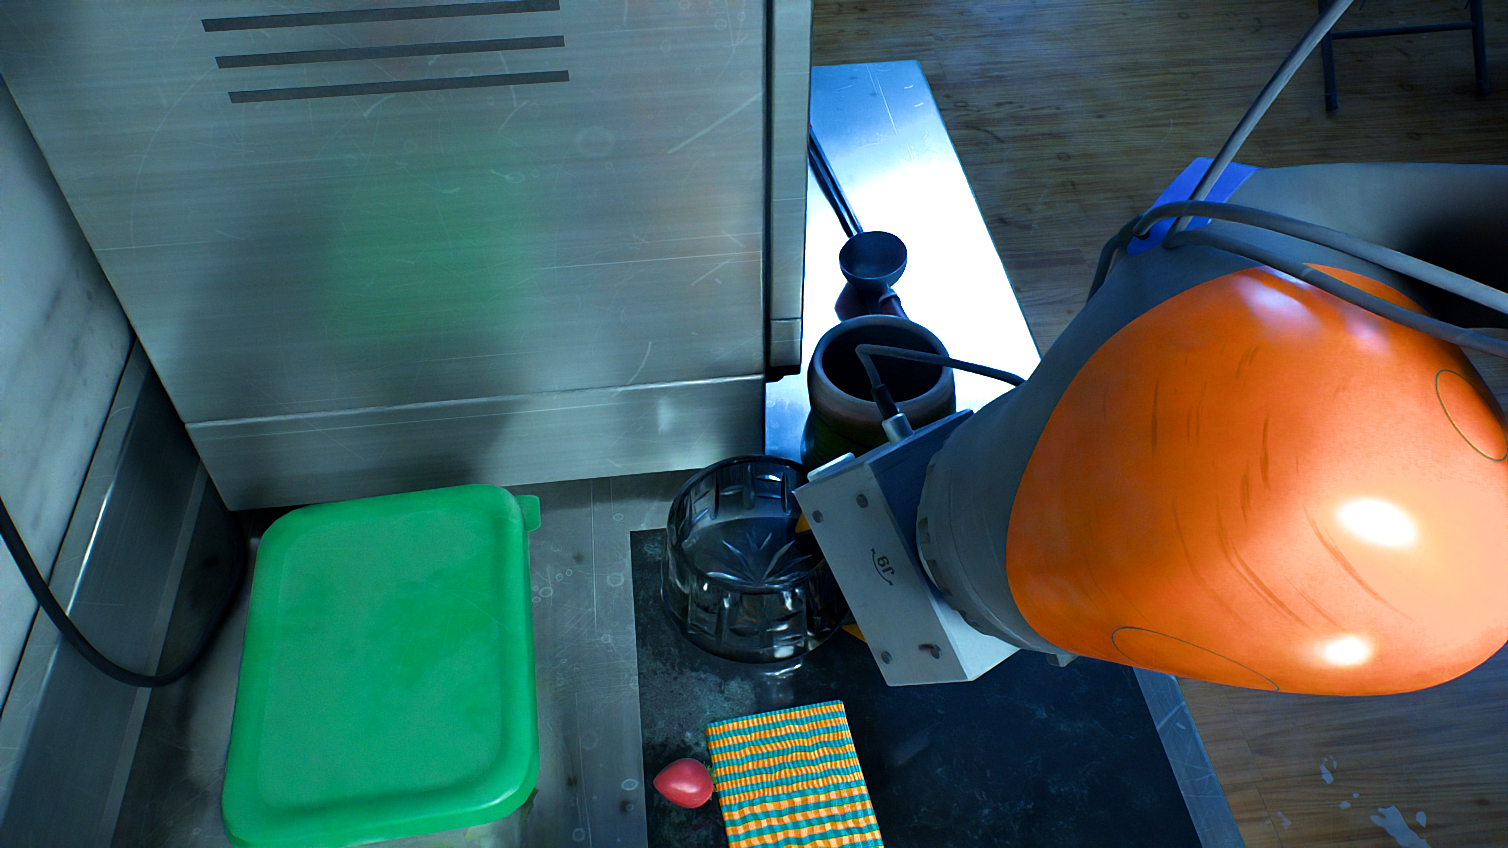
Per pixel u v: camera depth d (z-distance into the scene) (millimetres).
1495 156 2416
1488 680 1577
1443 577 287
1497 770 1489
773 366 642
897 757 579
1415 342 313
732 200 557
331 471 658
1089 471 339
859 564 522
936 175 917
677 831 554
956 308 810
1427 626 294
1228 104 2555
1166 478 312
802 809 557
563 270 575
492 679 513
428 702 506
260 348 588
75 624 549
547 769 577
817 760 574
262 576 549
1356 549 285
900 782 570
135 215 524
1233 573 299
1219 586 304
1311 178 358
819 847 544
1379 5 2855
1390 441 287
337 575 552
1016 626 418
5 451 540
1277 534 289
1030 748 582
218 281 556
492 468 671
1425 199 342
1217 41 2740
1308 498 286
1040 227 2260
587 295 588
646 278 585
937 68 2663
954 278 832
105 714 570
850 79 1015
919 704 599
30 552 553
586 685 609
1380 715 1542
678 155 535
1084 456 341
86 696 554
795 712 592
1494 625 300
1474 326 379
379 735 495
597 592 649
